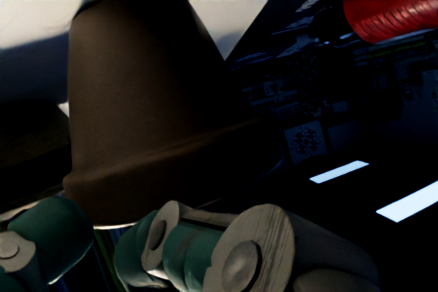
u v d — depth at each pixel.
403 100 6.119
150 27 0.145
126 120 0.139
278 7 0.403
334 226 4.283
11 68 0.195
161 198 0.132
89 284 2.278
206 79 0.150
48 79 0.266
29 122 0.321
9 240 0.077
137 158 0.135
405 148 6.527
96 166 0.142
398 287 2.510
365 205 4.570
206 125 0.143
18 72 0.211
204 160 0.135
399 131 6.595
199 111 0.144
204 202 0.135
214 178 0.136
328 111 7.808
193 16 0.163
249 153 0.145
